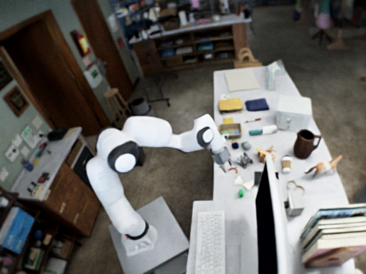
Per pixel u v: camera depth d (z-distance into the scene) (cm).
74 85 272.0
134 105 310.8
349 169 190.5
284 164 115.5
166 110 344.5
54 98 291.7
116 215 82.8
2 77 146.8
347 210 59.8
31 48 226.3
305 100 131.0
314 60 359.0
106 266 188.0
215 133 98.2
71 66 251.5
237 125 150.2
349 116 239.6
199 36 395.9
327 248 58.3
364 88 270.1
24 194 154.6
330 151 212.8
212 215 101.7
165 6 709.2
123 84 385.7
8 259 124.9
